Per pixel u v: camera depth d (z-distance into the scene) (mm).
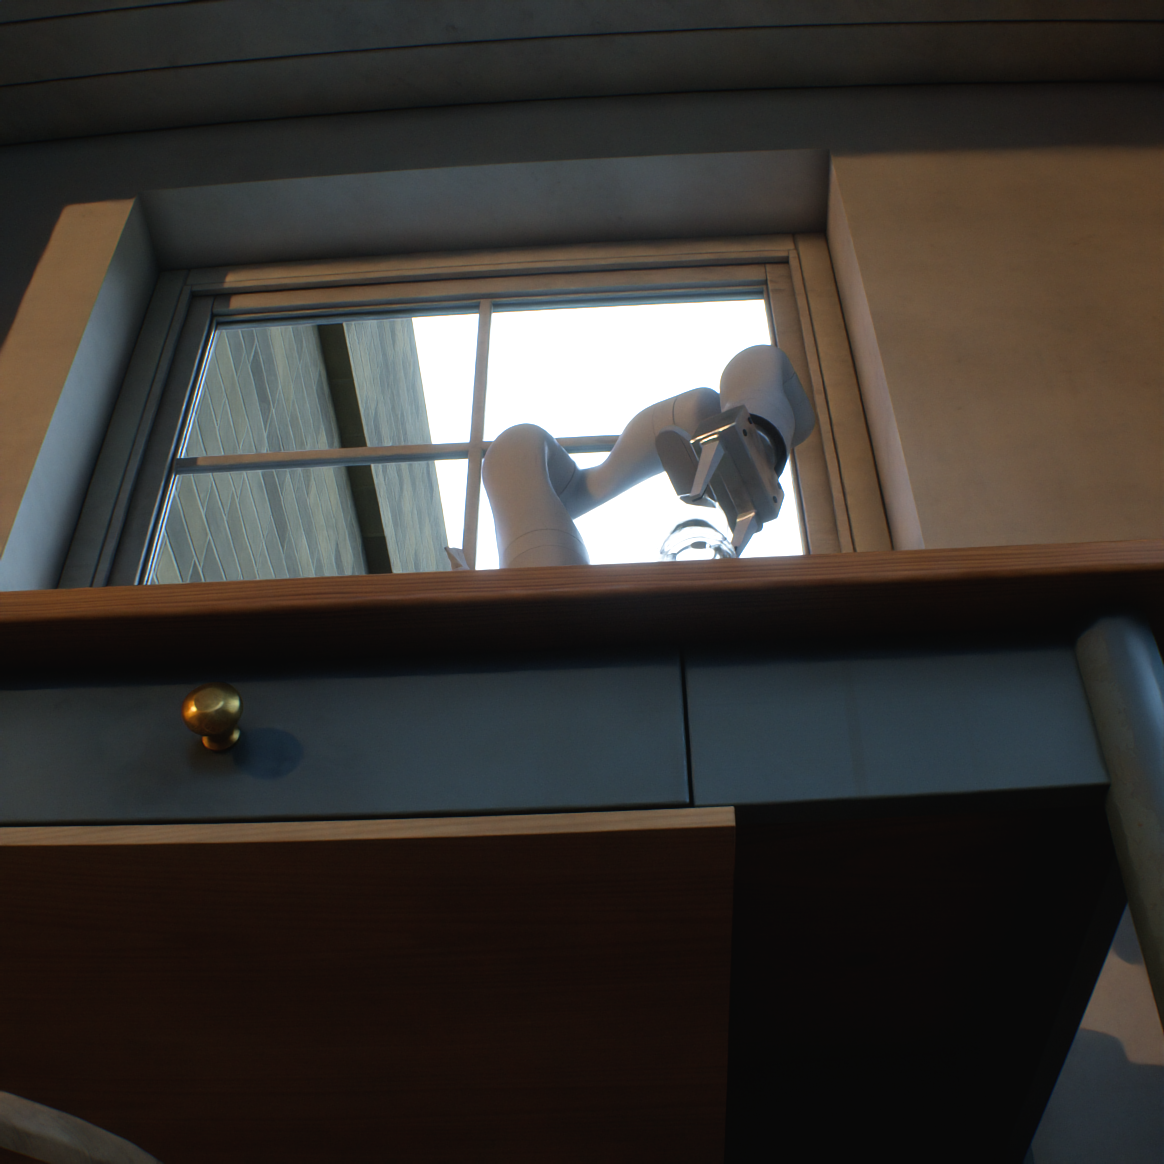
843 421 2042
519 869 762
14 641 819
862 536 1890
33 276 2155
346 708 800
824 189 2306
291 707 802
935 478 1742
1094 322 1930
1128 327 1919
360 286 2352
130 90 2376
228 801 762
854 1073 1147
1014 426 1797
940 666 798
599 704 792
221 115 2413
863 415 2049
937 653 804
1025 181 2170
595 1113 960
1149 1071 1224
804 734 773
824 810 749
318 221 2343
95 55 2330
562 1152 1003
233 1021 876
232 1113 965
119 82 2365
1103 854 803
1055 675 788
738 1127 1123
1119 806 727
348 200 2317
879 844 954
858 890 991
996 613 806
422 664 818
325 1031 883
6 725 804
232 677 819
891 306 1973
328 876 767
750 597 796
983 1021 1117
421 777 766
